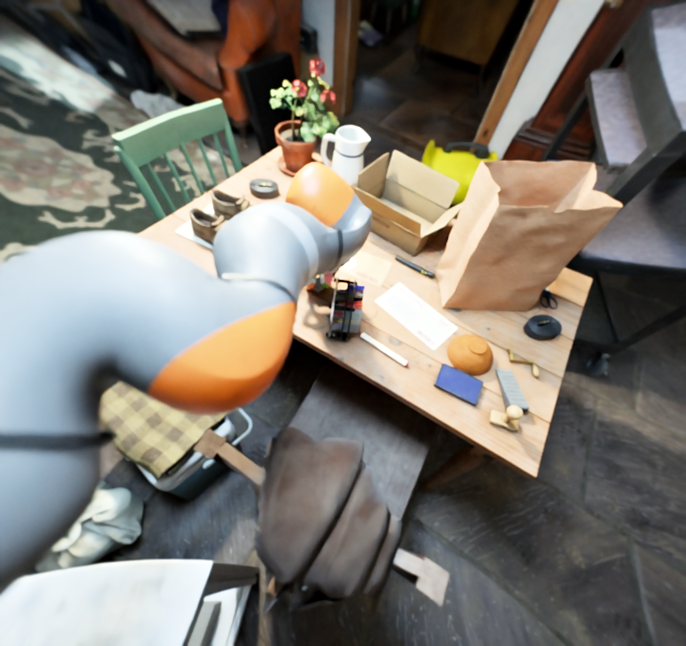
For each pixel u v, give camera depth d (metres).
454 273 0.968
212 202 1.073
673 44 1.281
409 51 3.863
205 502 1.344
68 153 2.268
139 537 1.279
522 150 2.277
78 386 0.309
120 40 2.588
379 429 1.105
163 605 0.590
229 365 0.333
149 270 0.323
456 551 1.364
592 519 1.499
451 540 1.377
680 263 1.377
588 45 1.968
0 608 0.595
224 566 0.709
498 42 3.281
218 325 0.333
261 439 1.488
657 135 1.085
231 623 1.077
